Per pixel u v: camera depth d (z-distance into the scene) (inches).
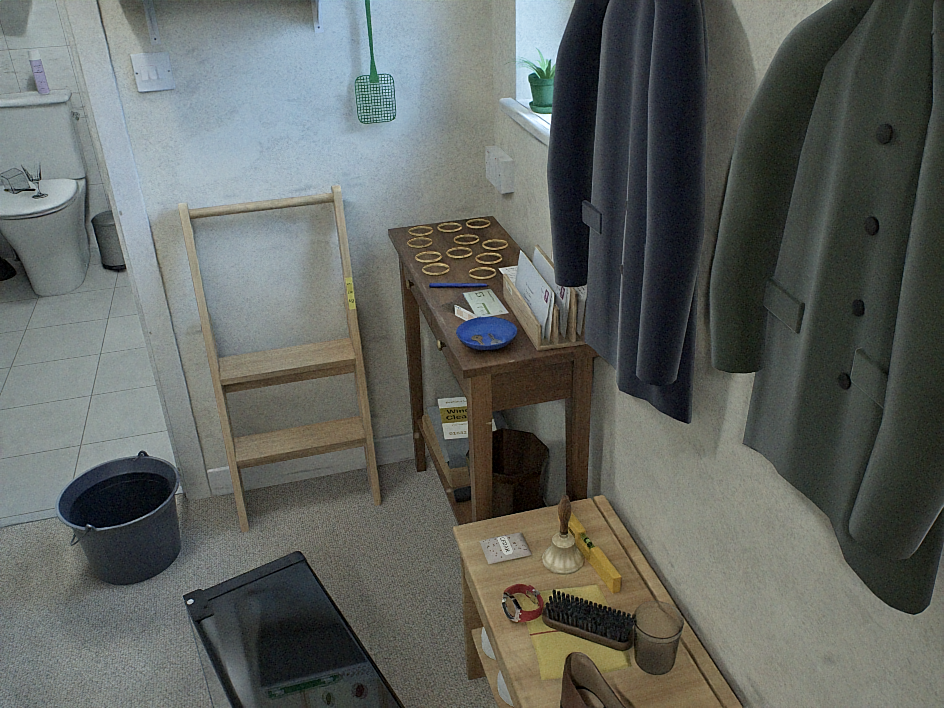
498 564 66.30
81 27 76.19
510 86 83.61
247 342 95.29
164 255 88.25
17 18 152.61
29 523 99.71
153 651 82.54
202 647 65.15
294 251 91.81
